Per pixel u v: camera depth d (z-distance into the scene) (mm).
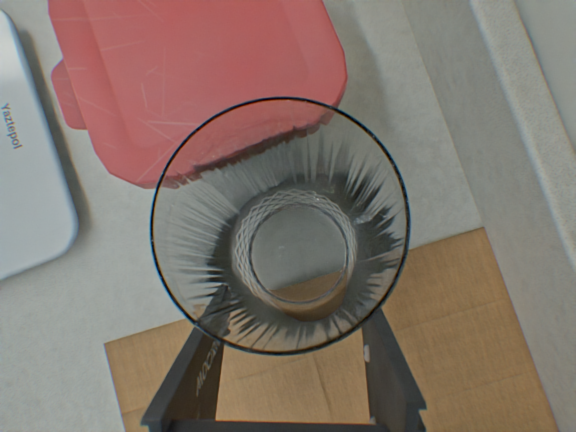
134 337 235
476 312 224
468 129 212
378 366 124
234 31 160
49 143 236
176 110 159
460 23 188
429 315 225
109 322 241
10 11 265
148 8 164
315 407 225
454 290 226
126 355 234
